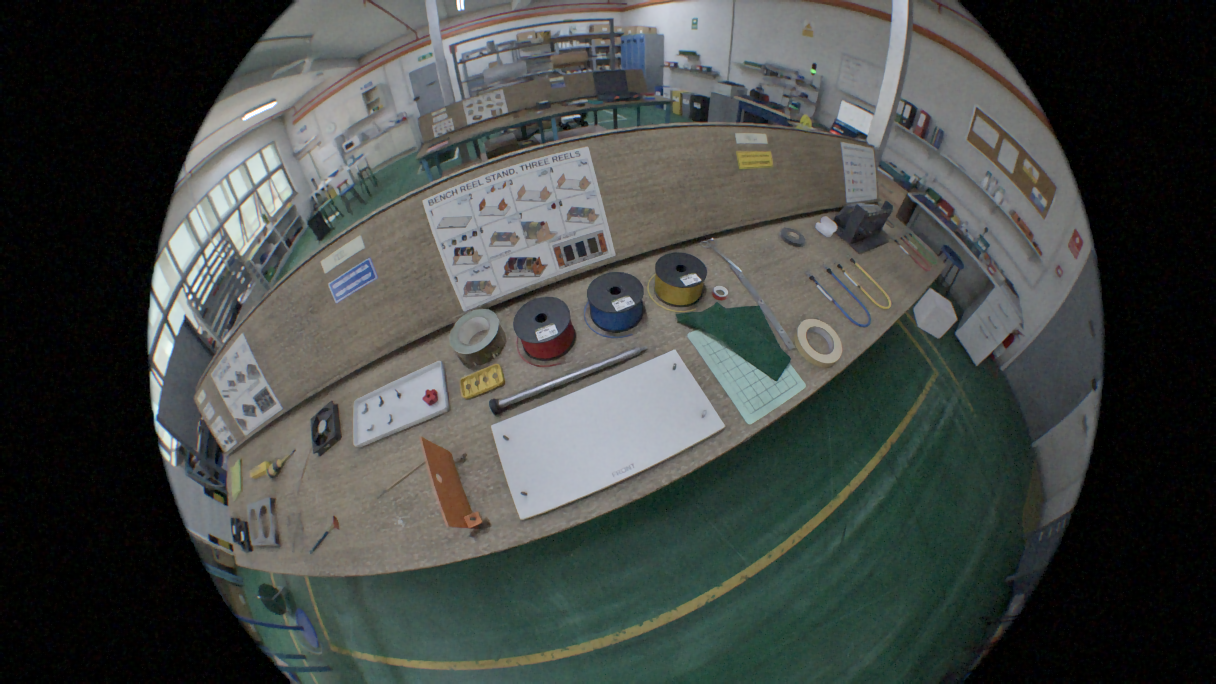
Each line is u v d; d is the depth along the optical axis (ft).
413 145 15.076
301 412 1.707
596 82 7.194
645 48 13.085
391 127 12.835
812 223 3.096
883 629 1.839
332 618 1.673
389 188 11.463
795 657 2.059
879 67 4.286
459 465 1.610
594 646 2.522
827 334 2.065
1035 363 2.559
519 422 1.729
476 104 6.675
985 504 2.382
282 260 8.926
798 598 2.702
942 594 1.670
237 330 1.141
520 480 1.525
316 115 8.290
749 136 2.473
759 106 8.674
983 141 2.282
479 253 2.090
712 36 9.805
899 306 2.324
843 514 3.350
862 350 2.029
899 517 3.066
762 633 2.459
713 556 3.273
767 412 1.778
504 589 2.968
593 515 1.472
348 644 1.423
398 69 10.322
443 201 1.810
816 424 4.275
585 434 1.689
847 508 3.393
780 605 2.691
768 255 2.680
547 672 2.191
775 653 2.192
